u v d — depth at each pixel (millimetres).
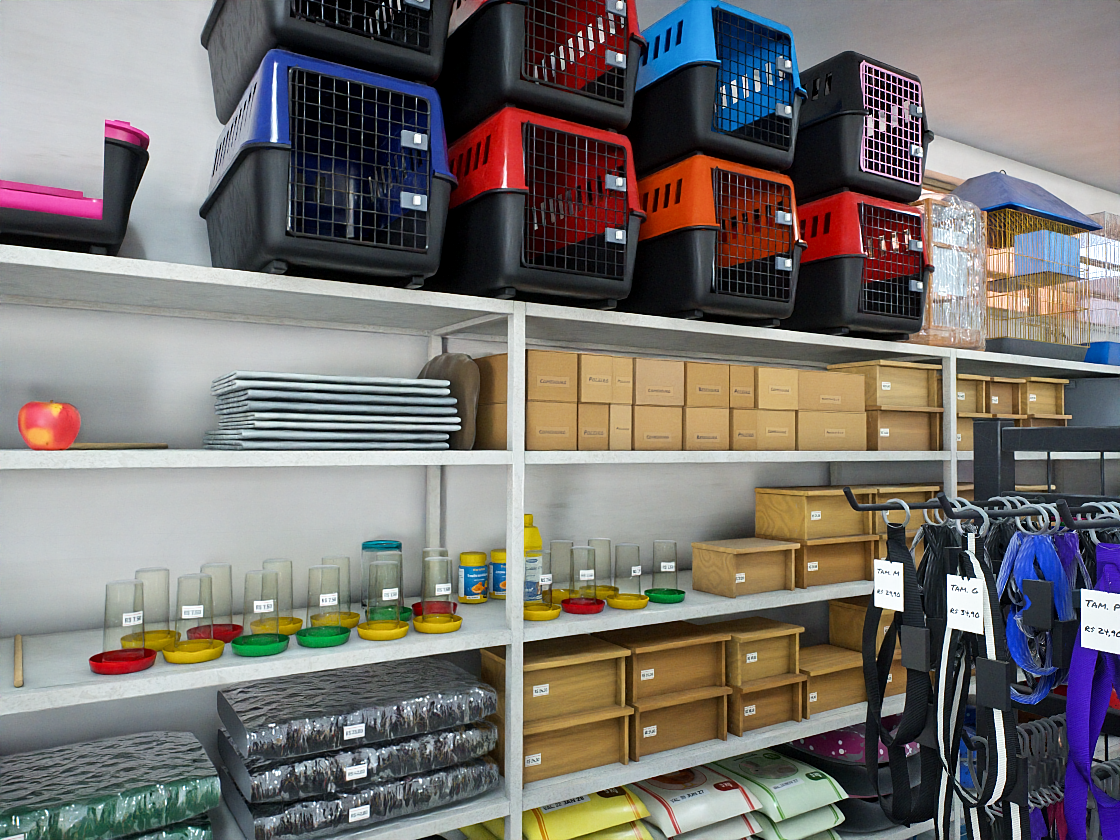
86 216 1172
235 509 1682
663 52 1797
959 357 2289
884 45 2292
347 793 1402
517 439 1550
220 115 1601
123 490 1577
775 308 1815
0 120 1486
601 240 1741
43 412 1171
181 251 1638
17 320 1493
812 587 2018
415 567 1883
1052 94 2607
